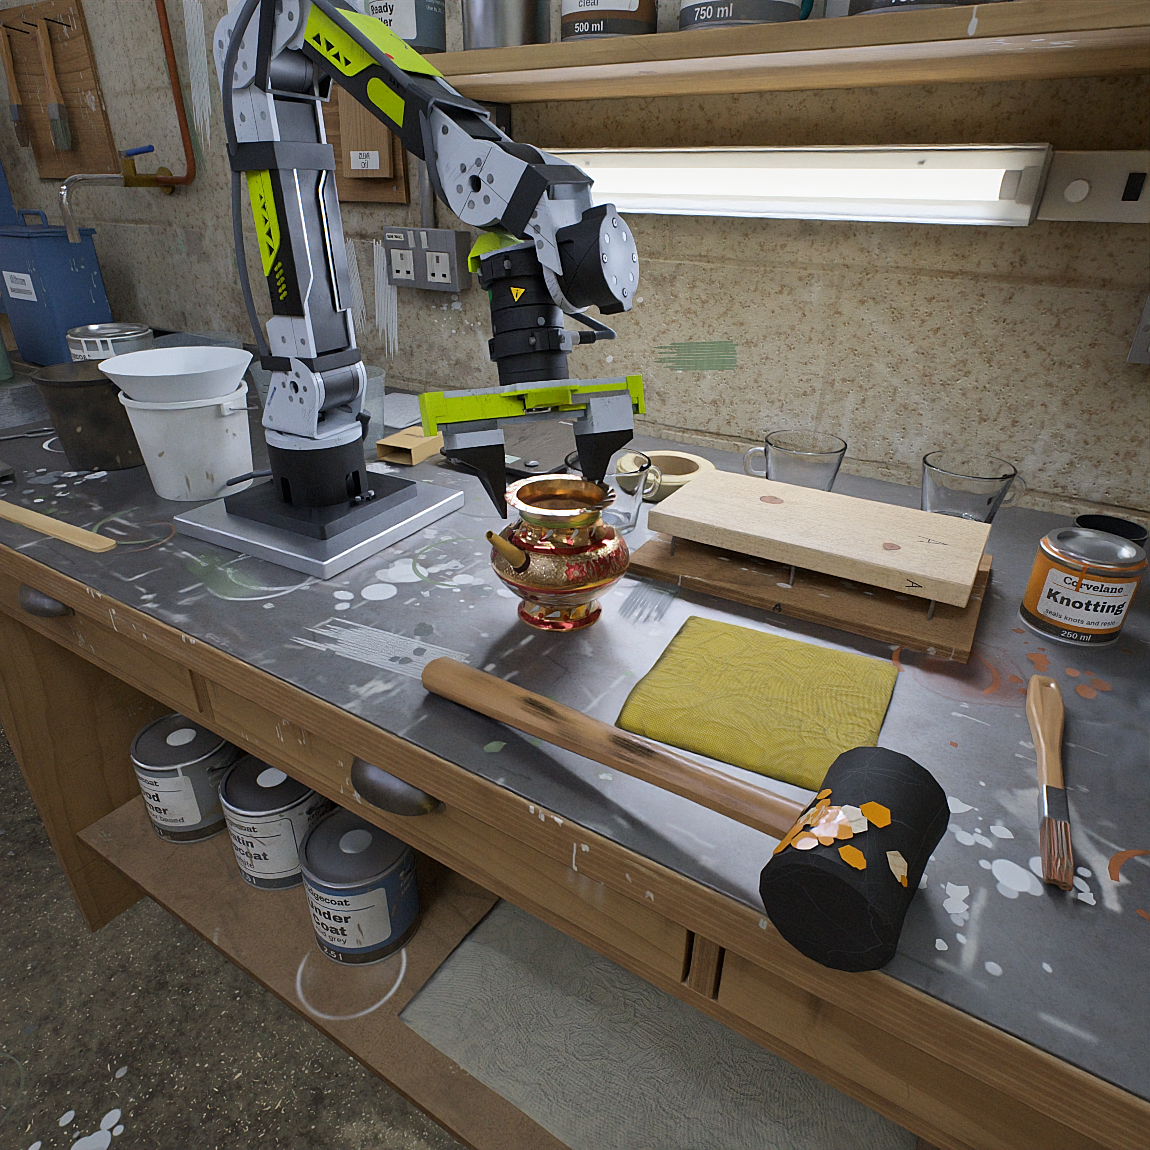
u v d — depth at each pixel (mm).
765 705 534
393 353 1328
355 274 1303
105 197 1601
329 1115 1109
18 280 1528
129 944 1351
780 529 683
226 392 848
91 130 1520
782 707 532
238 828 1138
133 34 1372
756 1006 500
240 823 1130
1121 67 651
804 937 358
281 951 1098
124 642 831
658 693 540
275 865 1166
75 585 702
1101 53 584
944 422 895
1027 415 847
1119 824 444
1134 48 562
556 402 590
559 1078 940
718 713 519
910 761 396
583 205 583
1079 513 856
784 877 352
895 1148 876
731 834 434
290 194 647
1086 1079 321
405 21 801
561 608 621
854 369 927
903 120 805
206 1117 1104
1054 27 509
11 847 1542
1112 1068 321
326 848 1059
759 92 867
